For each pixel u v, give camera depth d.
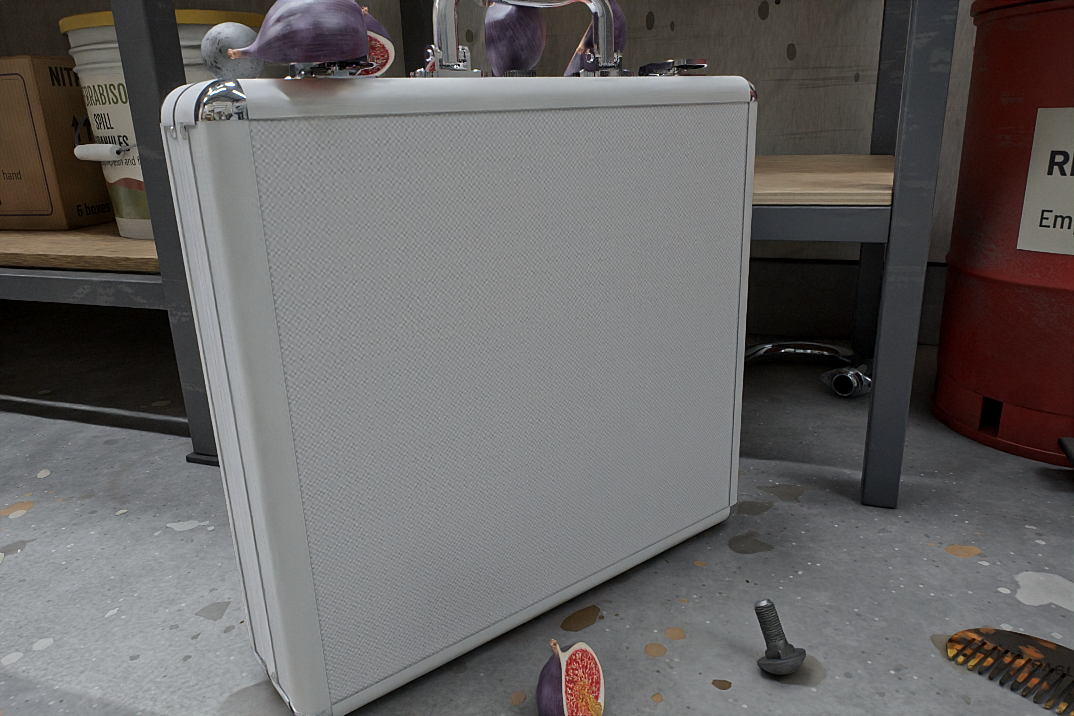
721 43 1.132
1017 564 0.614
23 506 0.771
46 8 1.534
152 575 0.644
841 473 0.775
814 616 0.561
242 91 0.351
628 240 0.521
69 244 0.961
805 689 0.492
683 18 1.140
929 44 0.586
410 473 0.454
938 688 0.489
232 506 0.470
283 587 0.424
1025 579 0.595
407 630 0.479
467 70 0.443
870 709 0.474
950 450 0.816
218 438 0.458
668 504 0.613
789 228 0.663
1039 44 0.707
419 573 0.475
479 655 0.534
